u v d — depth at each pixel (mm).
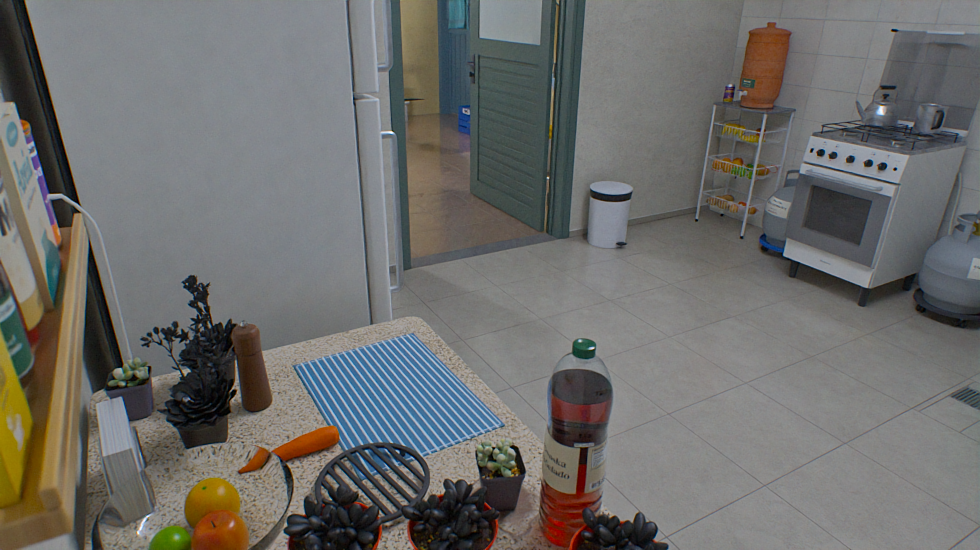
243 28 1211
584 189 4140
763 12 4127
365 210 1487
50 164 1466
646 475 2110
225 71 1223
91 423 1122
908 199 3082
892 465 2178
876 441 2296
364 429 1117
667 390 2575
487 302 3296
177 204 1268
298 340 1518
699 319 3160
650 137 4267
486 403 1198
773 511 1970
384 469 1023
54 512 307
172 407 1024
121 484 884
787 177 4209
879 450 2250
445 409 1176
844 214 3424
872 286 3229
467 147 6740
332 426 1075
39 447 349
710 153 4630
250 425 1124
